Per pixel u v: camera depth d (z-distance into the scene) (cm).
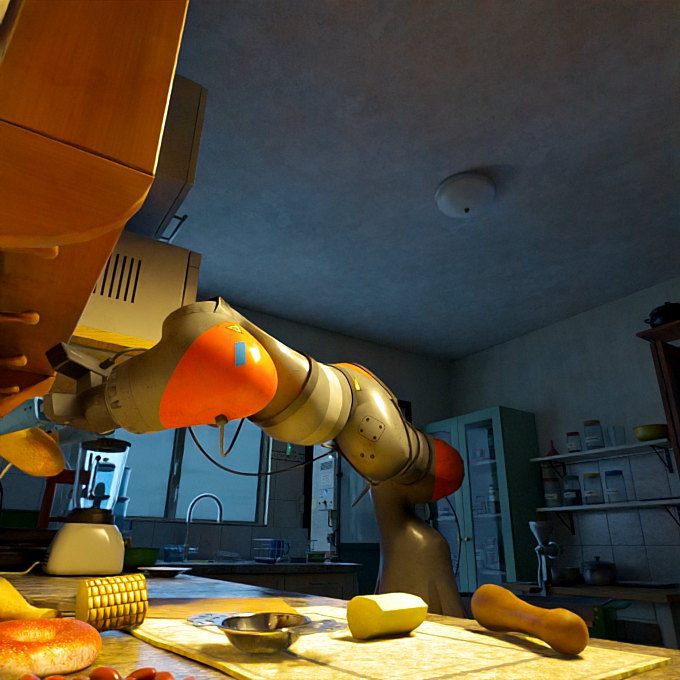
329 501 551.3
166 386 61.5
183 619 58.2
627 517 308.0
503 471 343.8
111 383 63.4
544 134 209.2
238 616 43.1
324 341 397.8
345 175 234.6
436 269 312.0
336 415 79.6
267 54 177.1
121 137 40.0
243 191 246.2
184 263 123.5
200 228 275.5
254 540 318.5
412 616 49.1
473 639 48.4
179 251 123.8
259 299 353.6
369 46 173.7
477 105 196.2
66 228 35.5
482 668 36.5
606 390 337.3
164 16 46.2
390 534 122.7
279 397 75.7
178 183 125.9
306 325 393.0
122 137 40.1
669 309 292.9
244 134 212.0
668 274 312.7
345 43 172.8
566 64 178.6
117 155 39.4
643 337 303.4
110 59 41.7
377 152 220.6
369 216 263.3
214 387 60.7
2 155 34.6
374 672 34.9
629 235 274.9
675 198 245.3
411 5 160.1
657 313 297.5
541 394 378.5
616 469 320.0
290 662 37.5
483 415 369.1
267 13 163.3
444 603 113.7
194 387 60.9
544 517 349.6
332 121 204.8
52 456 66.4
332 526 563.2
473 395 434.2
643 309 328.5
